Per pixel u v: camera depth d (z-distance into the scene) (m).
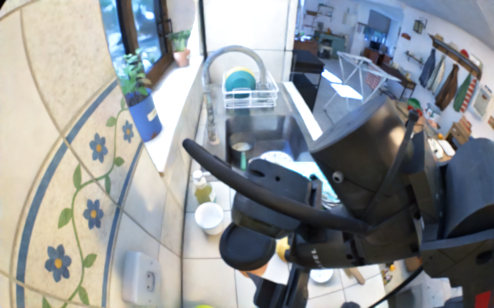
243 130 0.992
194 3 0.733
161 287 0.301
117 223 0.211
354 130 0.073
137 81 0.361
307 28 4.377
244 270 0.206
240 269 0.206
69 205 0.122
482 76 0.712
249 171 0.128
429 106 1.833
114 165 0.221
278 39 1.036
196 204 0.592
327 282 0.424
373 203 0.076
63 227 0.106
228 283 0.430
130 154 0.271
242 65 1.164
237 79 0.894
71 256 0.106
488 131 0.842
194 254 0.480
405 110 1.209
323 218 0.072
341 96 3.091
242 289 0.420
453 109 1.529
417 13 1.526
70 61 0.108
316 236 0.132
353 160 0.078
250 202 0.113
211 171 0.084
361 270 0.436
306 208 0.072
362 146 0.073
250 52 0.517
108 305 0.134
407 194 0.070
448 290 0.752
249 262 0.203
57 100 0.102
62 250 0.095
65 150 0.122
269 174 0.129
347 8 3.890
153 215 0.341
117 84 0.219
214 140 0.769
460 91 1.255
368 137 0.071
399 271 1.099
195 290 0.410
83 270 0.117
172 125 0.512
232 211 0.120
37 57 0.056
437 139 1.008
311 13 3.786
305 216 0.071
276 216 0.110
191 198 0.607
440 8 0.757
